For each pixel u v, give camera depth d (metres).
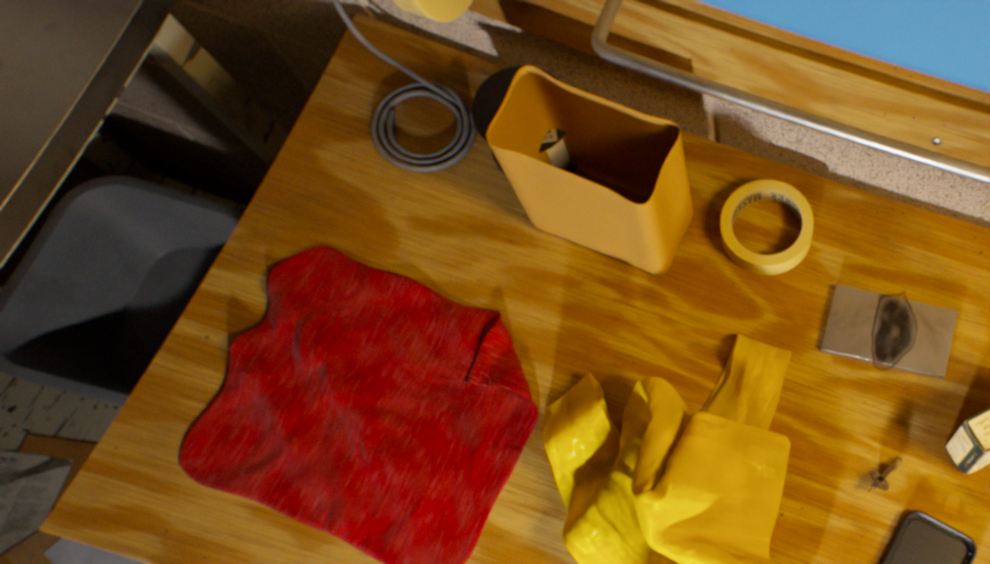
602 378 0.844
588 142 0.843
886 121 0.756
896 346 0.846
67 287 1.458
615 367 0.847
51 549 1.433
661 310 0.864
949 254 0.882
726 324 0.860
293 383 0.836
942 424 0.834
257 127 1.173
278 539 0.800
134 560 1.430
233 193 1.781
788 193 0.874
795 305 0.866
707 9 0.706
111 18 0.939
